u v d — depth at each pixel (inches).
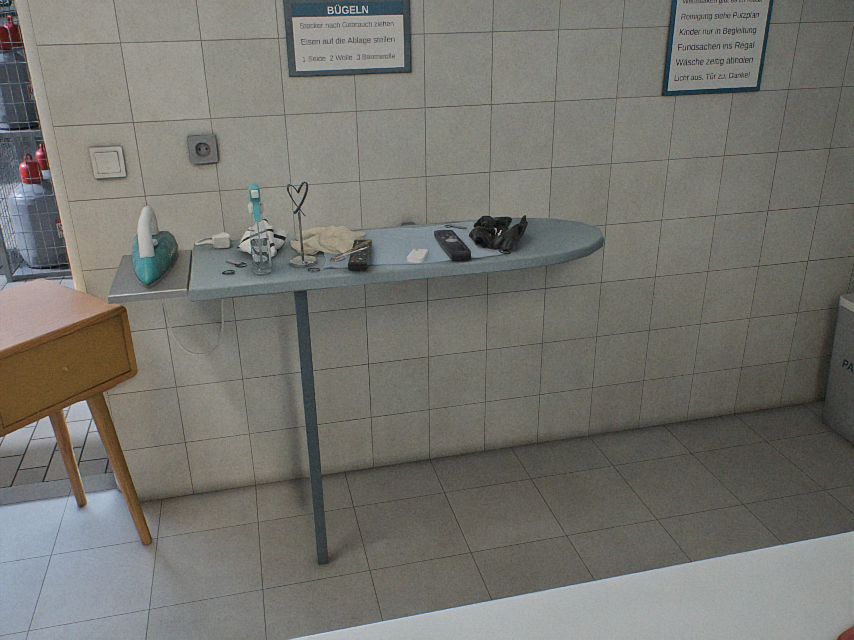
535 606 35.50
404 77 85.68
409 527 93.18
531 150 92.51
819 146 101.73
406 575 85.63
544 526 92.99
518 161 92.66
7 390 72.18
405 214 91.90
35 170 171.83
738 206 102.38
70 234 86.82
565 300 101.73
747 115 97.48
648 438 110.49
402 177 90.06
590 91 91.38
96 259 85.48
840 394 109.19
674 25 90.38
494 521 93.99
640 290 103.88
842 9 94.91
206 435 97.04
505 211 94.79
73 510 97.14
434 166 90.45
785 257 107.40
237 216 87.30
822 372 117.35
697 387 112.73
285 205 88.10
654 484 100.41
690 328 108.30
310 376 77.89
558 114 91.56
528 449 108.34
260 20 80.00
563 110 91.51
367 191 89.72
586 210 97.34
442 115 88.33
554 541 90.48
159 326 90.13
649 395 111.21
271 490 100.40
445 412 104.11
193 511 96.61
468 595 82.70
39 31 75.72
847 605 35.28
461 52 86.09
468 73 87.17
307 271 72.80
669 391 111.79
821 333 114.30
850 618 34.57
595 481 101.19
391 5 82.20
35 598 83.21
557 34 87.83
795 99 98.20
